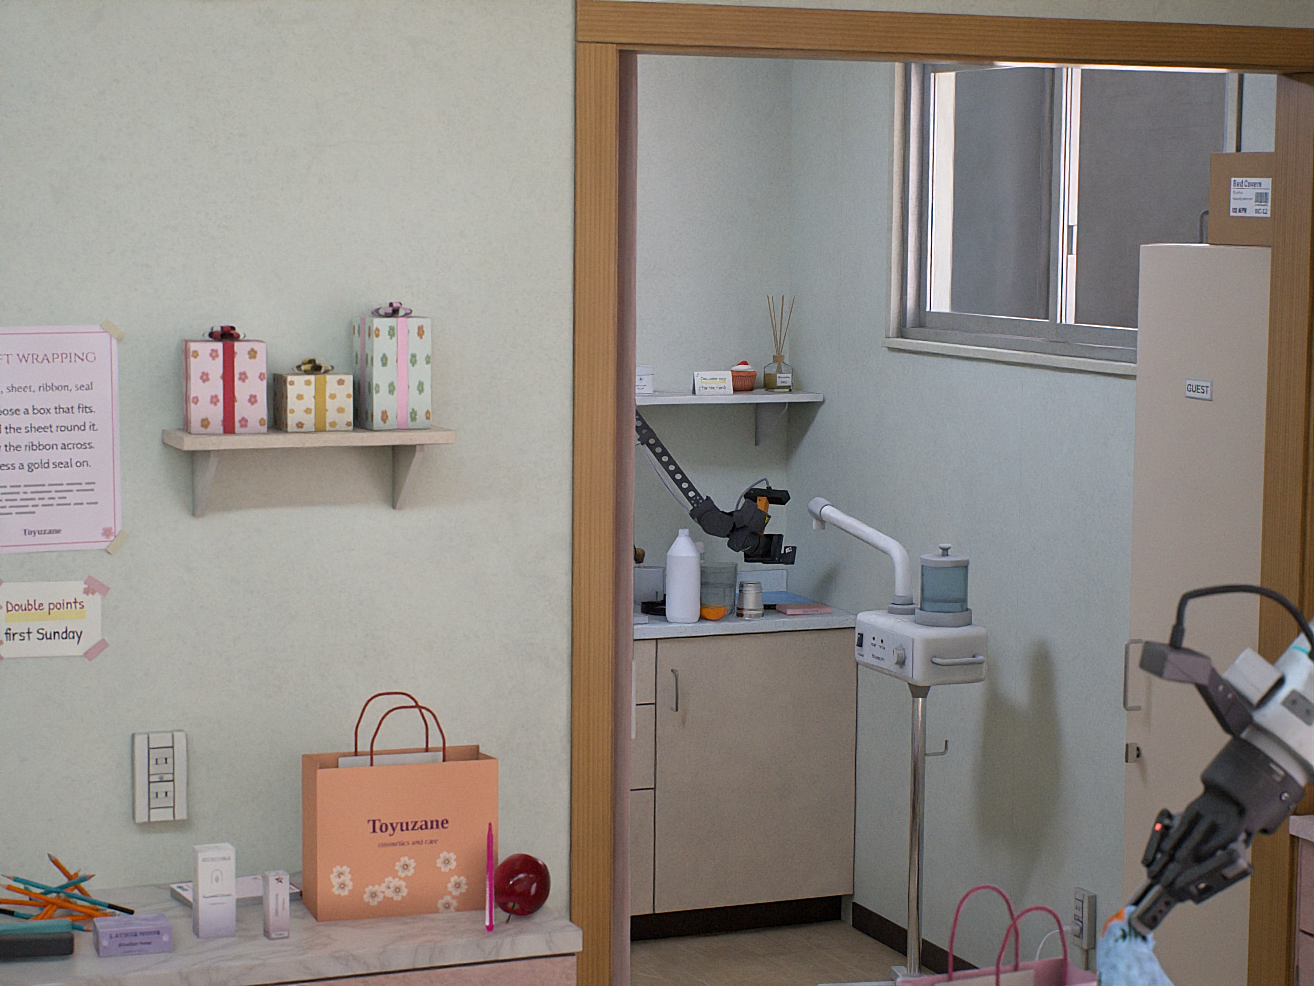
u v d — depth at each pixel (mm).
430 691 3833
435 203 3763
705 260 7078
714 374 6937
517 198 3808
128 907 3582
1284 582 4411
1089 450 5825
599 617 3908
